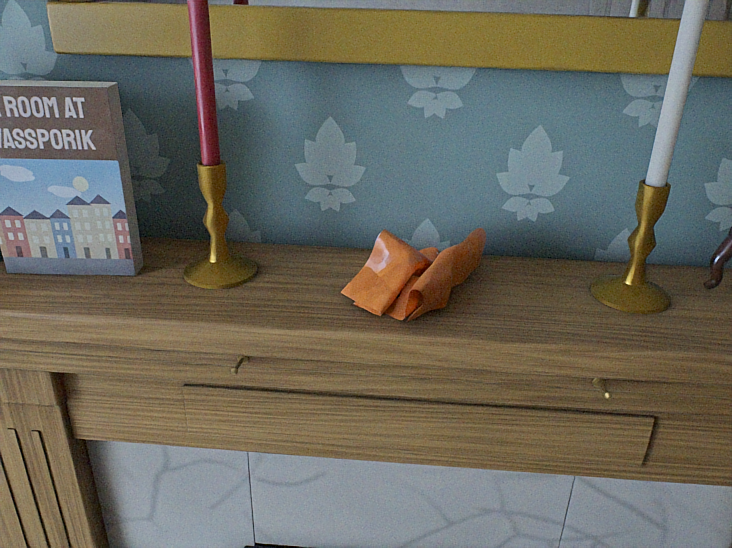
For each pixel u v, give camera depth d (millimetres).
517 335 675
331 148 816
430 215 845
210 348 695
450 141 799
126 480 948
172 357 736
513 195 823
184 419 853
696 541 909
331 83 780
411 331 678
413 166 817
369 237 866
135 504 969
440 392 751
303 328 680
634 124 771
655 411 739
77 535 959
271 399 819
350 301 734
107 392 844
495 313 717
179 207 870
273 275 790
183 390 825
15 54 795
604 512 898
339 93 784
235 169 839
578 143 787
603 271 820
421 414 810
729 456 807
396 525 943
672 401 730
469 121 786
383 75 771
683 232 826
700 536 904
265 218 866
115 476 946
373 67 767
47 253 766
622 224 828
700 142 774
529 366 672
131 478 945
